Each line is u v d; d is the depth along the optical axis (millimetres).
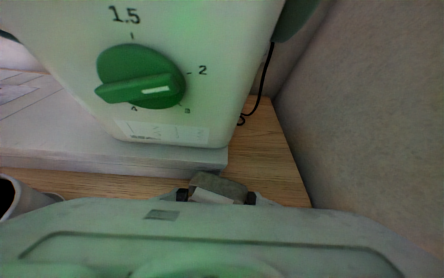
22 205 112
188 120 104
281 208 99
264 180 216
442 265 57
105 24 55
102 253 57
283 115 364
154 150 142
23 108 165
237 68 68
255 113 349
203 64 67
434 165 110
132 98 68
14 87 193
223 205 99
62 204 87
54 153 134
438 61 117
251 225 78
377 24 169
